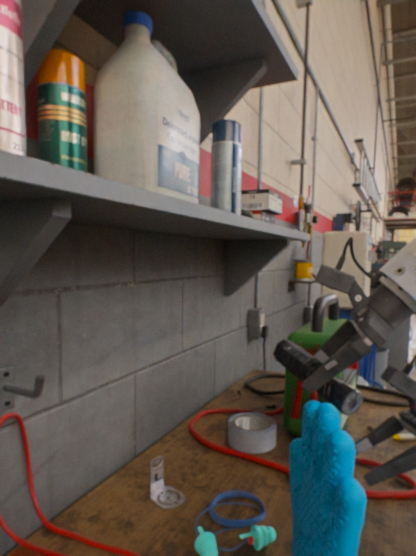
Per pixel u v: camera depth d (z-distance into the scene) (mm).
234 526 584
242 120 1316
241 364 1431
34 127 587
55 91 515
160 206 472
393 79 8608
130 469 738
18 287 576
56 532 562
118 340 790
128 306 813
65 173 338
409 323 3815
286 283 1940
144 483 693
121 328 796
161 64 566
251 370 1535
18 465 592
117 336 786
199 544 520
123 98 553
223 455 796
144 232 850
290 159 1883
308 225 1980
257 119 1445
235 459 781
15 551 492
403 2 6099
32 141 585
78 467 707
